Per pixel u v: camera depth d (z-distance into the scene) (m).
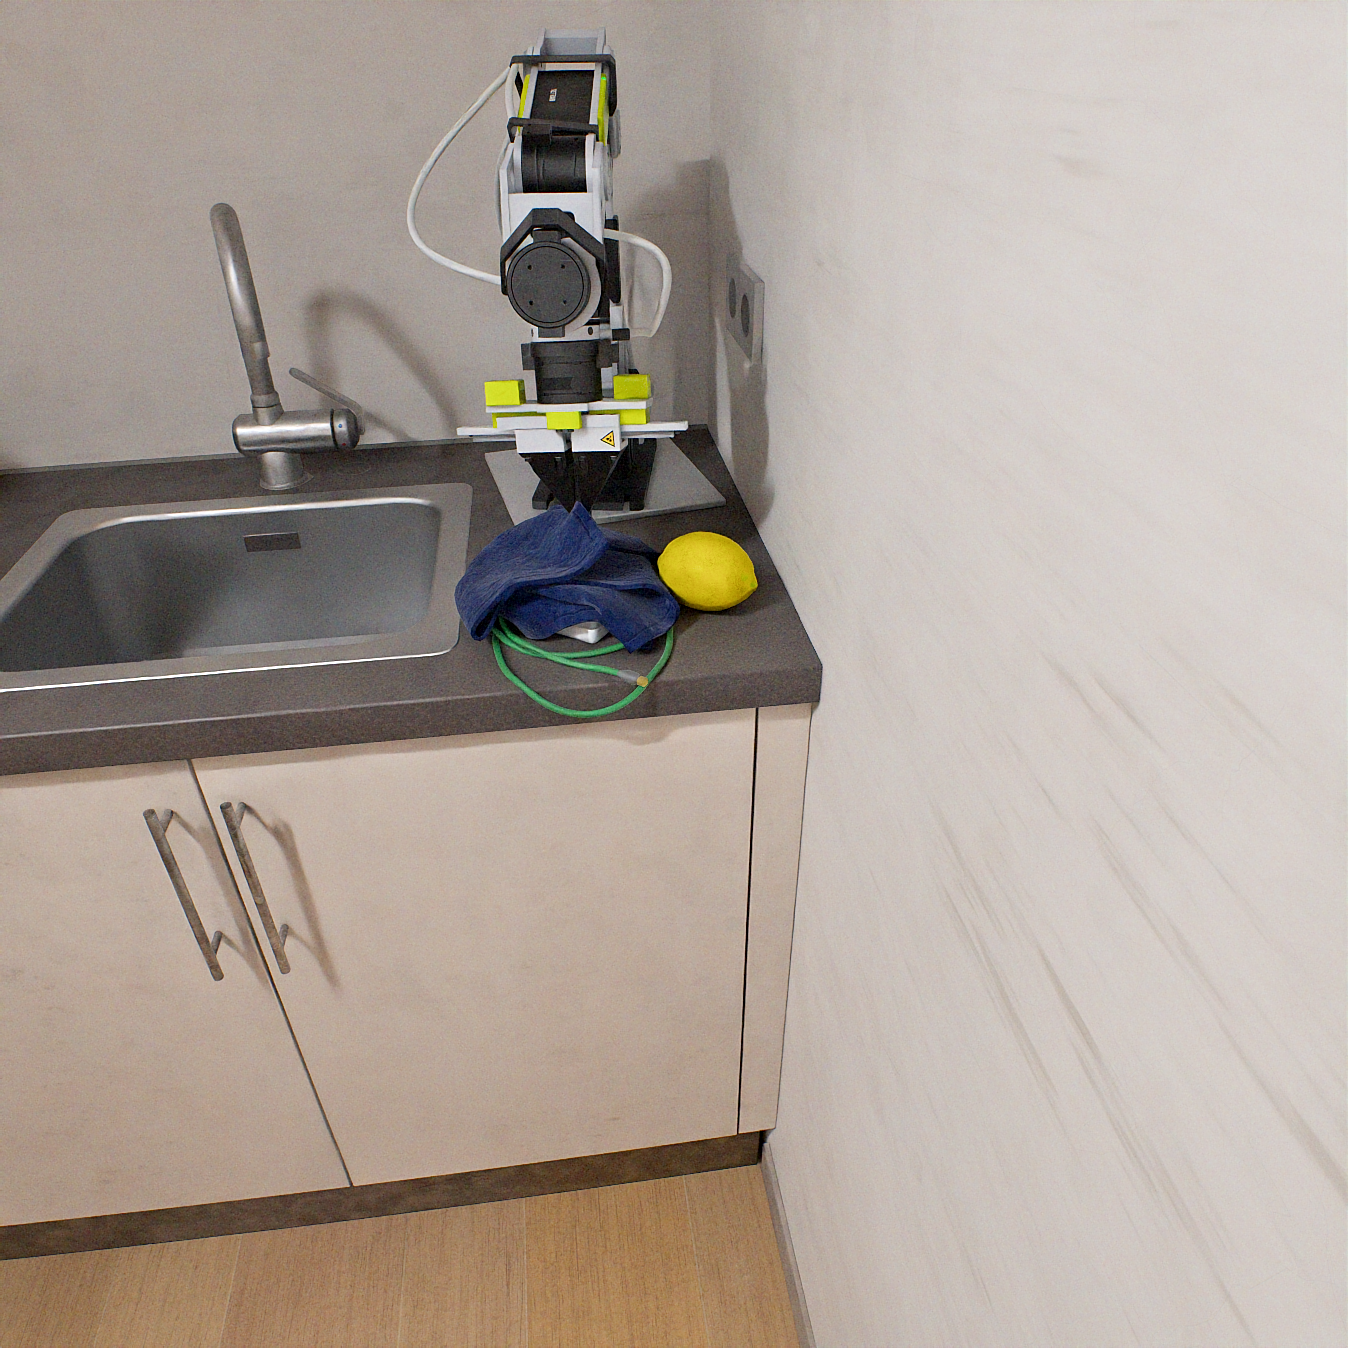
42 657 0.994
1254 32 0.282
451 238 1.170
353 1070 1.087
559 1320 1.223
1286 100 0.273
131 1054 1.021
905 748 0.656
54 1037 0.991
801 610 0.911
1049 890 0.467
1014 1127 0.528
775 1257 1.288
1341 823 0.280
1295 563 0.290
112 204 1.093
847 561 0.752
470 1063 1.109
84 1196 1.151
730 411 1.175
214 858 0.890
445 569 0.998
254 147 1.085
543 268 0.712
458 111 1.096
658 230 1.200
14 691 0.821
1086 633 0.414
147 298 1.154
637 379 0.837
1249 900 0.323
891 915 0.717
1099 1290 0.444
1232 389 0.310
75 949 0.927
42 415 1.209
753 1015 1.142
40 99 1.026
